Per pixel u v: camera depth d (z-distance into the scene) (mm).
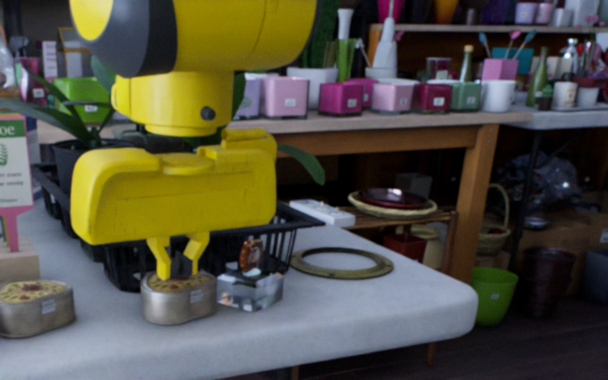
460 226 2514
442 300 773
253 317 720
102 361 638
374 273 841
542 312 2753
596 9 3185
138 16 454
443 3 2909
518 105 2694
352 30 2903
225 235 766
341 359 2409
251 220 709
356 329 732
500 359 2424
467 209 2469
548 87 2478
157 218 657
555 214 3169
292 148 904
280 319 716
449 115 2276
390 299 772
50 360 625
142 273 770
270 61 537
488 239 2796
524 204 2636
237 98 851
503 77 2744
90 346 651
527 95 2650
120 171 610
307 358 724
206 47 494
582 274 2991
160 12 456
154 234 663
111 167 606
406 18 2919
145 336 673
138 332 682
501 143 3631
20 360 623
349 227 2021
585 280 2947
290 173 3008
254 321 711
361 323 732
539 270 2686
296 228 795
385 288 804
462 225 2504
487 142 2374
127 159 615
